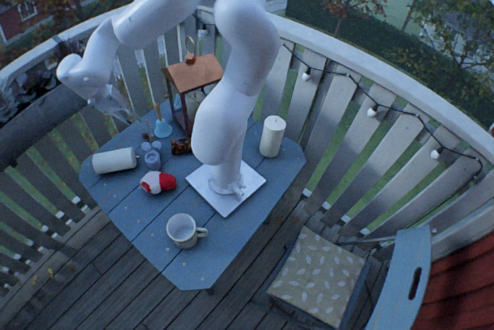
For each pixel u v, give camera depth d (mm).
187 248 650
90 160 794
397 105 759
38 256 1014
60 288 1005
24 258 926
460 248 825
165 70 738
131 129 913
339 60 738
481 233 707
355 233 1306
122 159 739
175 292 1153
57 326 852
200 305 1128
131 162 752
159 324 1025
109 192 727
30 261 1042
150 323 1019
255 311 1142
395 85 662
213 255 652
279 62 926
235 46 350
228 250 667
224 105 411
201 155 519
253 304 1112
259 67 392
